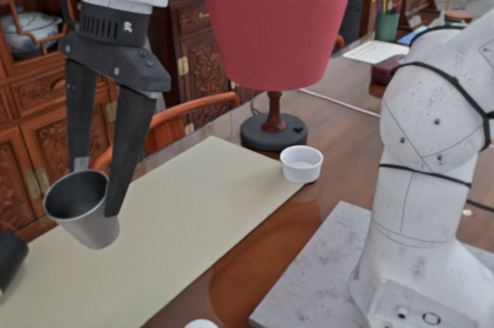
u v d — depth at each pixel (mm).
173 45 2128
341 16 921
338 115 1238
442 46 441
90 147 1946
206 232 827
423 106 409
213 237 816
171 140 1319
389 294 609
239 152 1063
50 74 1681
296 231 840
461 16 1974
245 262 775
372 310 632
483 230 835
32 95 1652
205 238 814
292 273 722
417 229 555
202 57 2307
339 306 666
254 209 882
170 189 942
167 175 986
